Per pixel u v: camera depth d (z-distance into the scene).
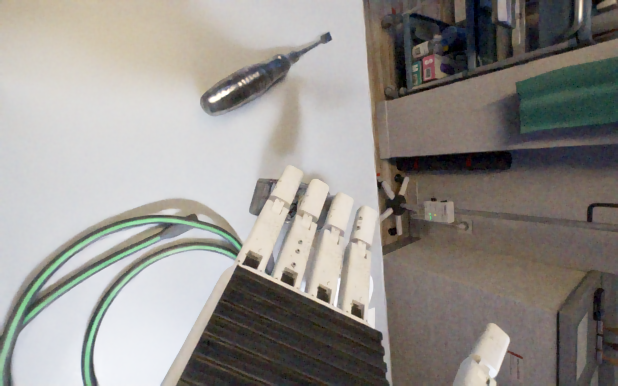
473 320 1.153
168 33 0.244
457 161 1.427
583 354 0.973
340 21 0.354
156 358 0.248
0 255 0.191
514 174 1.317
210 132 0.267
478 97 1.171
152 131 0.240
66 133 0.208
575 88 0.864
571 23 0.985
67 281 0.207
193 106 0.258
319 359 0.100
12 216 0.193
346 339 0.115
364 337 0.121
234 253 0.276
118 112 0.225
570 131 0.954
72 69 0.208
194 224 0.243
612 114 0.813
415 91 1.518
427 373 1.396
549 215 1.233
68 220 0.210
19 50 0.192
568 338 0.892
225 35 0.272
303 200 0.180
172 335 0.255
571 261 1.196
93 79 0.215
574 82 0.860
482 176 1.433
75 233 0.213
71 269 0.212
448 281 1.217
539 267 1.231
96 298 0.222
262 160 0.300
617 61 0.781
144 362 0.243
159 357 0.250
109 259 0.220
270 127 0.304
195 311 0.266
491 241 1.447
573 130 0.948
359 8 0.372
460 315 1.196
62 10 0.204
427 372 1.390
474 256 1.415
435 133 1.350
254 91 0.263
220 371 0.083
